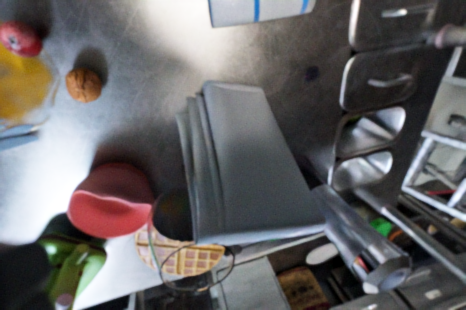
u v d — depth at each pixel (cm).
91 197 37.9
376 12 36.9
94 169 37.3
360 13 35.9
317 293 168.8
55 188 37.4
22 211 37.8
